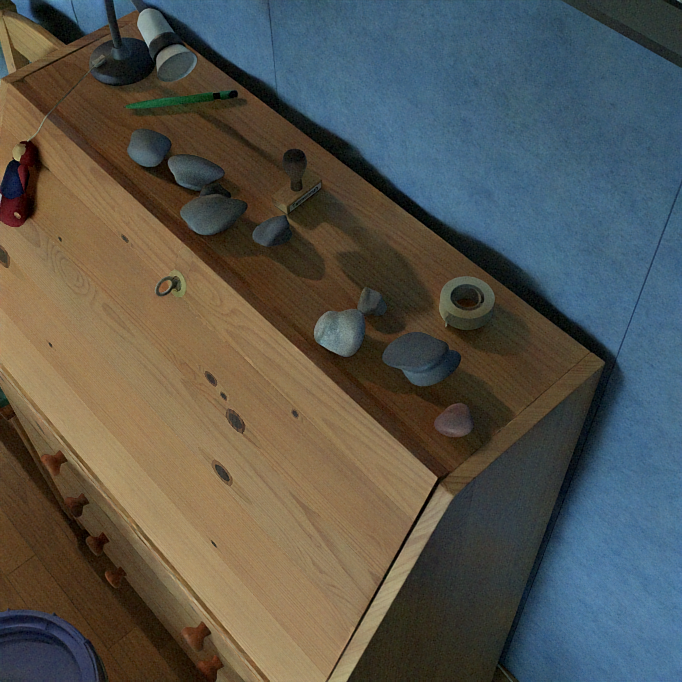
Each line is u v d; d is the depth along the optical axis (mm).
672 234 800
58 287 1227
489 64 854
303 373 954
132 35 1265
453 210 1030
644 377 940
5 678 1574
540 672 1622
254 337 992
